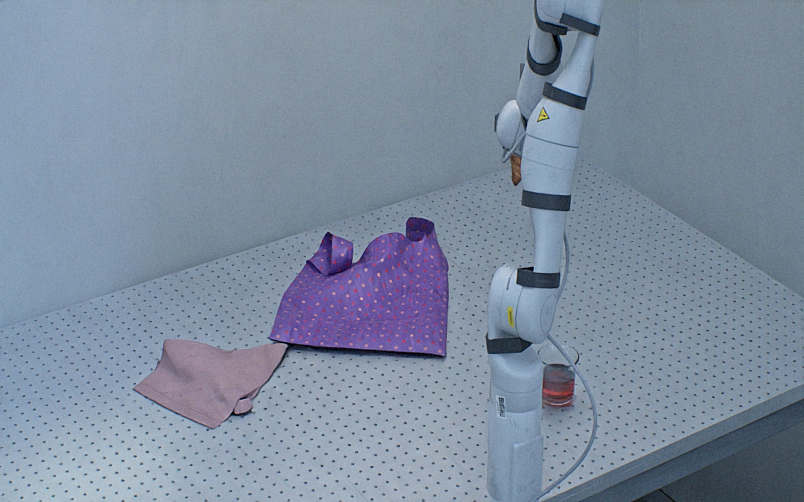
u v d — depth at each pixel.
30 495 3.171
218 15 3.810
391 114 4.154
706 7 4.328
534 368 3.120
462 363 3.574
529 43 3.132
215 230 3.954
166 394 3.452
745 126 4.287
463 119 4.285
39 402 3.423
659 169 4.575
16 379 3.489
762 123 4.237
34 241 3.696
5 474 3.226
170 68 3.776
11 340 3.610
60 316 3.694
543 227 3.044
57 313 3.706
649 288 3.841
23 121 3.607
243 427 3.369
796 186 4.179
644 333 3.684
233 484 3.215
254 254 3.934
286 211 4.054
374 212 4.112
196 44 3.797
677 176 4.522
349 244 3.861
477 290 3.820
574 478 3.251
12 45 3.547
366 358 3.583
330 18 3.981
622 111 4.588
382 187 4.197
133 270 3.857
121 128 3.746
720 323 3.723
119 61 3.700
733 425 3.444
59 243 3.732
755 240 4.325
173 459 3.276
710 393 3.497
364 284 3.772
